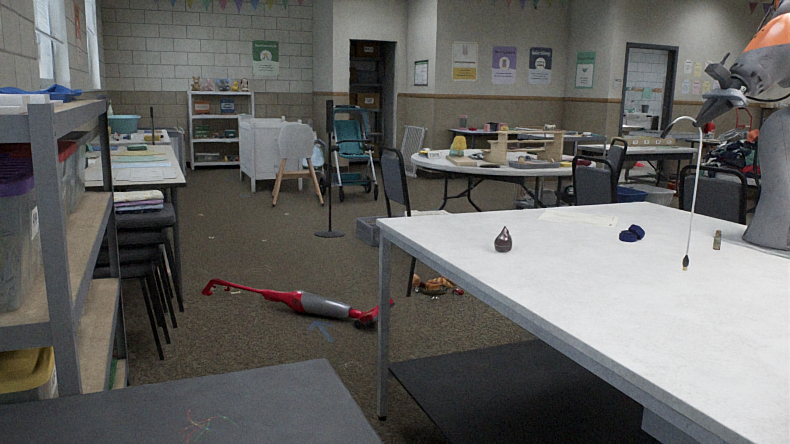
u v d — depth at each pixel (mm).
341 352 2903
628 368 1008
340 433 919
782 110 1792
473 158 4768
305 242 4989
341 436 911
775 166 1799
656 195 6320
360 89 10354
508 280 1476
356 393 2510
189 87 9271
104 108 2184
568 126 9315
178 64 9141
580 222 2167
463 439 1792
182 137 8365
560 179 4716
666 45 8676
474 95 8738
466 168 4288
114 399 999
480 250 1754
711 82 9196
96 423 924
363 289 3837
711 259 1702
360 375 2671
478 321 3335
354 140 6727
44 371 1100
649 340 1124
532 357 2366
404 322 3301
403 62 9292
